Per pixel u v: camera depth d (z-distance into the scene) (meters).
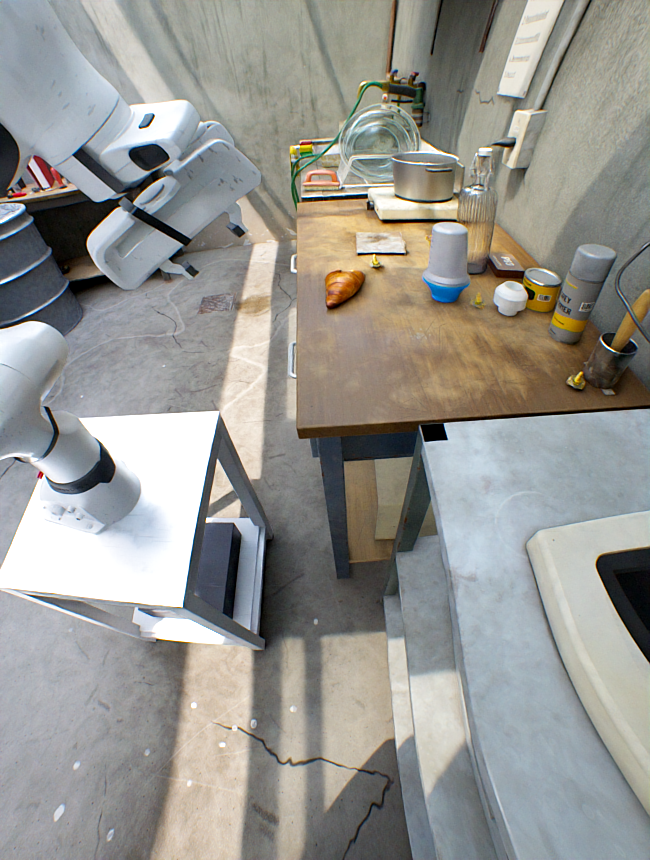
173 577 0.642
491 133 1.021
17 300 2.132
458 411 0.609
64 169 0.290
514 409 0.600
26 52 0.235
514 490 0.423
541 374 0.646
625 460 0.427
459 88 1.200
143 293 2.733
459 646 0.328
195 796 0.907
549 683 0.289
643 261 0.580
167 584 0.634
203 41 1.990
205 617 0.698
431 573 0.748
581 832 0.245
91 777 0.954
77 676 1.115
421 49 1.550
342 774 0.904
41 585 0.639
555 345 0.694
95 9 1.947
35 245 2.089
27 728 1.038
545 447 0.455
